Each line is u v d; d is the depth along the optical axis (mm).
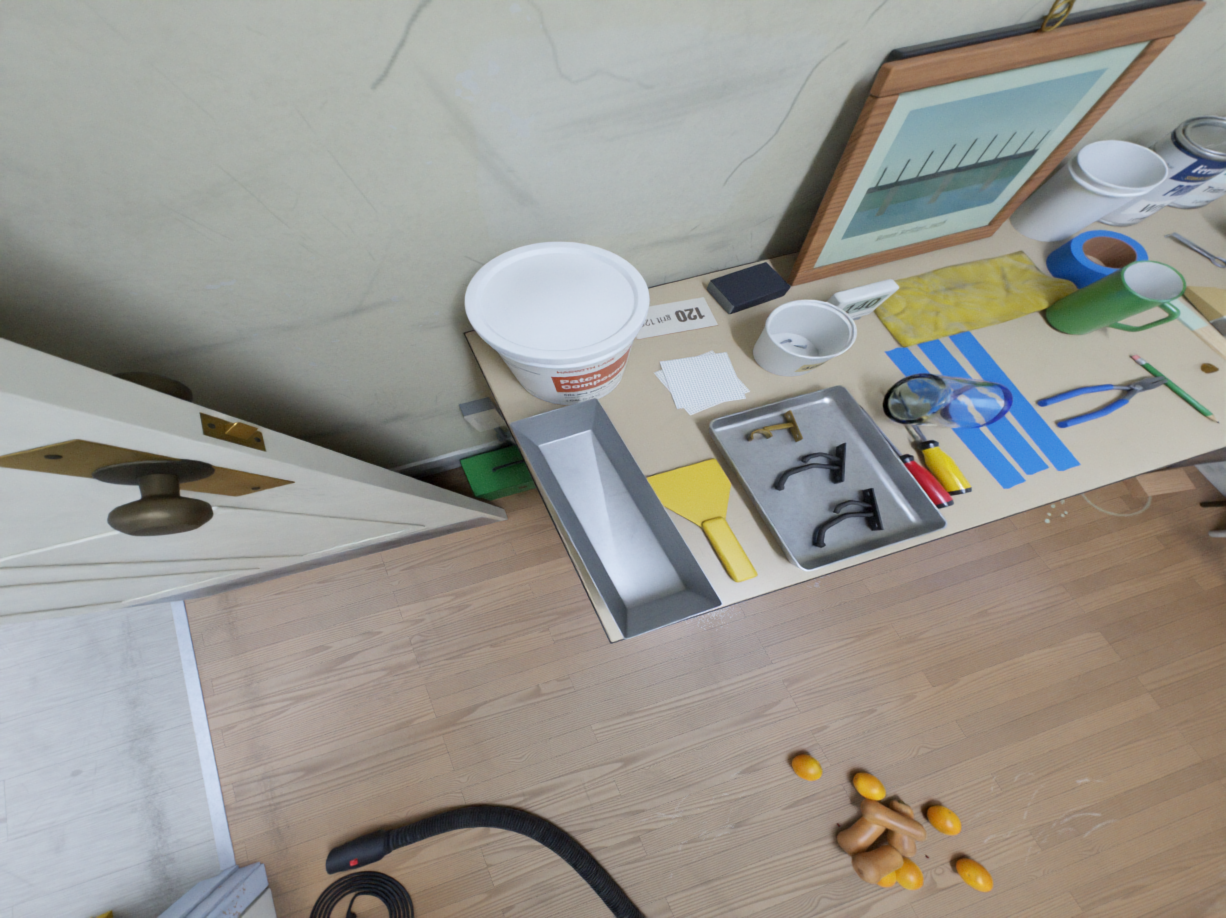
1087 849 1018
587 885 994
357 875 999
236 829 1025
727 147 445
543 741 1084
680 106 386
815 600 1190
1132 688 1125
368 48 283
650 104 376
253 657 1141
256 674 1129
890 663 1142
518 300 422
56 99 263
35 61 245
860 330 611
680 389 578
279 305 479
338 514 613
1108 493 1288
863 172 481
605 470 544
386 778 1058
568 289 426
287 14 256
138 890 989
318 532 704
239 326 492
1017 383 586
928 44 388
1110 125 598
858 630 1167
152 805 1040
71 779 1055
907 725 1097
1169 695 1120
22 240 336
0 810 1035
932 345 603
